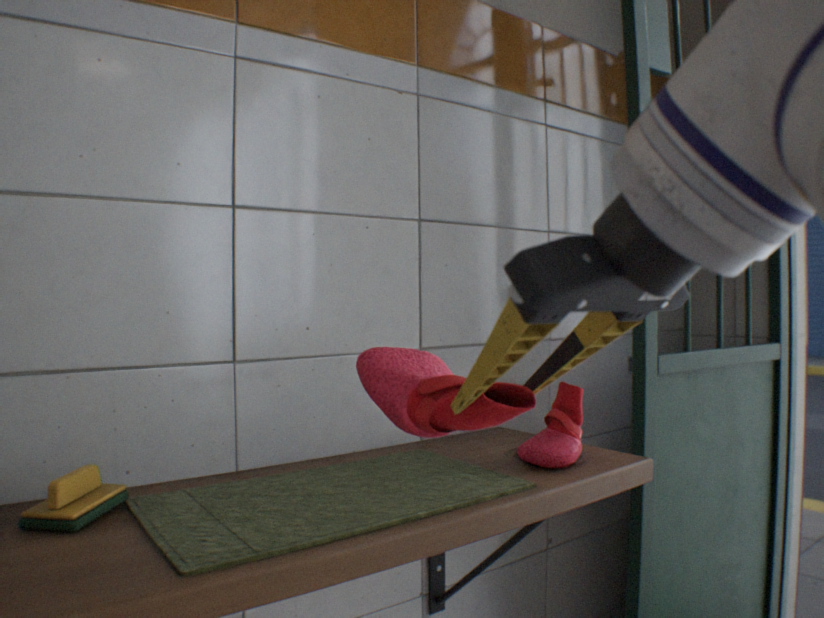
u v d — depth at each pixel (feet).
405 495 2.256
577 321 3.986
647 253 1.054
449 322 3.354
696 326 4.759
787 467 4.322
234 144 2.656
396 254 3.154
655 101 0.999
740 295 4.462
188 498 2.201
